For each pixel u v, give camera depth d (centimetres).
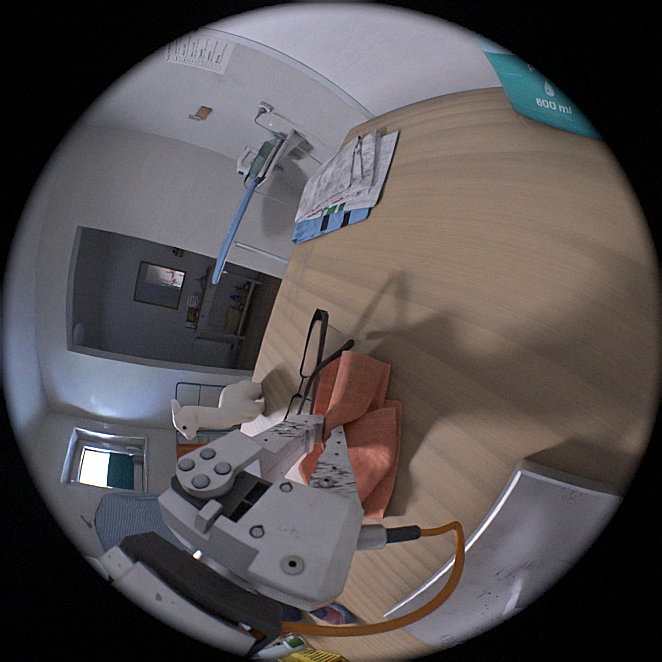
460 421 9.7
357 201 18.6
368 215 17.9
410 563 8.5
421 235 13.4
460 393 10.1
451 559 6.3
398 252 14.8
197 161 93.7
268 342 29.5
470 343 10.1
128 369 115.3
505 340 8.6
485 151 9.1
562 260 6.1
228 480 5.4
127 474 90.5
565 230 5.7
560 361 6.1
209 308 264.7
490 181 9.2
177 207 101.3
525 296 7.9
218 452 6.5
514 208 8.1
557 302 6.5
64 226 47.3
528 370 7.4
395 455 12.1
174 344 277.4
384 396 13.6
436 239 12.4
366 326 16.2
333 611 9.8
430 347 12.0
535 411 6.7
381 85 13.1
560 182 5.2
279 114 57.9
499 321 9.0
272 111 55.8
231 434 7.7
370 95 15.4
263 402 28.1
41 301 47.7
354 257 18.5
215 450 6.5
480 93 7.7
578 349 5.4
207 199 111.2
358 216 18.6
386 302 15.1
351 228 19.5
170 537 59.6
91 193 53.8
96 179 51.5
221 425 22.2
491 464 7.7
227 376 172.5
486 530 5.4
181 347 286.1
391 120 17.1
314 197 23.9
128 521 50.1
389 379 13.8
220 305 303.4
